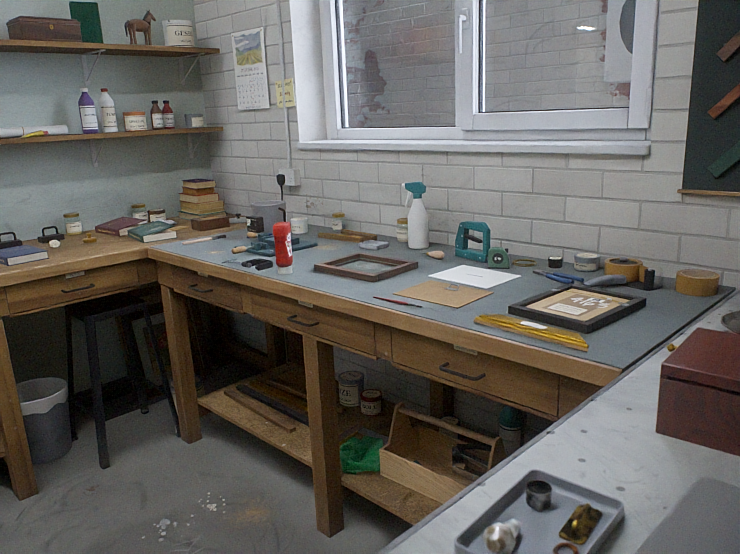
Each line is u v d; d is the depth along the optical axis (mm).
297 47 2802
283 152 2995
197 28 3281
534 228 2119
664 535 451
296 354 3159
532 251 2143
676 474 873
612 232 1928
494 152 2147
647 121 1923
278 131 2987
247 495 2402
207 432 2895
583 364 1272
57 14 2814
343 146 2663
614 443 959
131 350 2988
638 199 1850
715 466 888
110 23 2982
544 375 1373
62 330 3049
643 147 1789
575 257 1945
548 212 2068
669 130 1748
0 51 2668
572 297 1635
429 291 1784
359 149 2601
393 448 2183
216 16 3140
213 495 2411
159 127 3080
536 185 2078
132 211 3204
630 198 1866
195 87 3341
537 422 2284
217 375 3529
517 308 1546
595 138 2071
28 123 2801
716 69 1619
